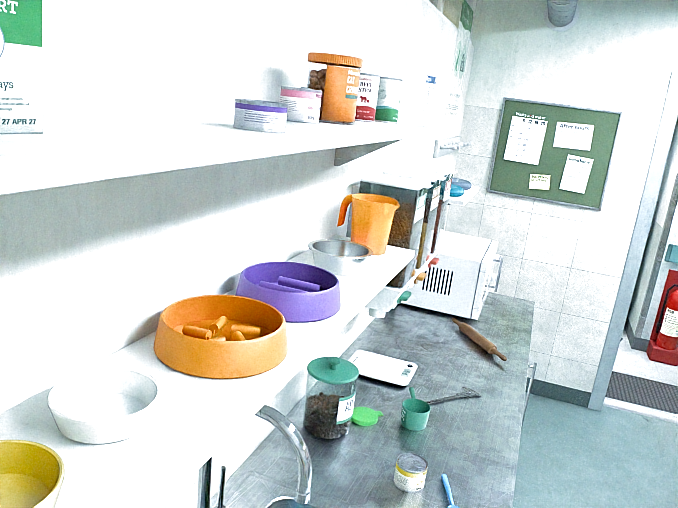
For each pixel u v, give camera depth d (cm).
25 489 52.9
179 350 78.5
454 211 371.8
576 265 352.8
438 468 141.4
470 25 316.6
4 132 42.6
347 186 168.7
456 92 315.0
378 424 157.8
